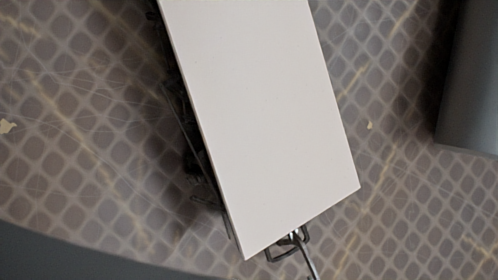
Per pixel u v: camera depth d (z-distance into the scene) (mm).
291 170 238
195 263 247
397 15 269
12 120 219
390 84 271
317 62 238
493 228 297
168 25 217
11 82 218
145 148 236
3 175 220
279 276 260
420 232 283
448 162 285
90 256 57
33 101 221
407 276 283
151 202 239
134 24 231
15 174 221
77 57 225
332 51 260
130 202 236
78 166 228
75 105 226
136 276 55
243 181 232
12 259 56
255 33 229
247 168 232
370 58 267
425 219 283
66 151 226
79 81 226
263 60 231
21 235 59
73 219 229
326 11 258
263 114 233
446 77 274
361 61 265
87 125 228
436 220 285
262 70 231
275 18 231
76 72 225
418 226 282
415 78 275
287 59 234
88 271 55
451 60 273
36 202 224
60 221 228
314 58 238
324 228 266
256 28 229
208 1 222
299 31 235
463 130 264
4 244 58
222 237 250
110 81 230
